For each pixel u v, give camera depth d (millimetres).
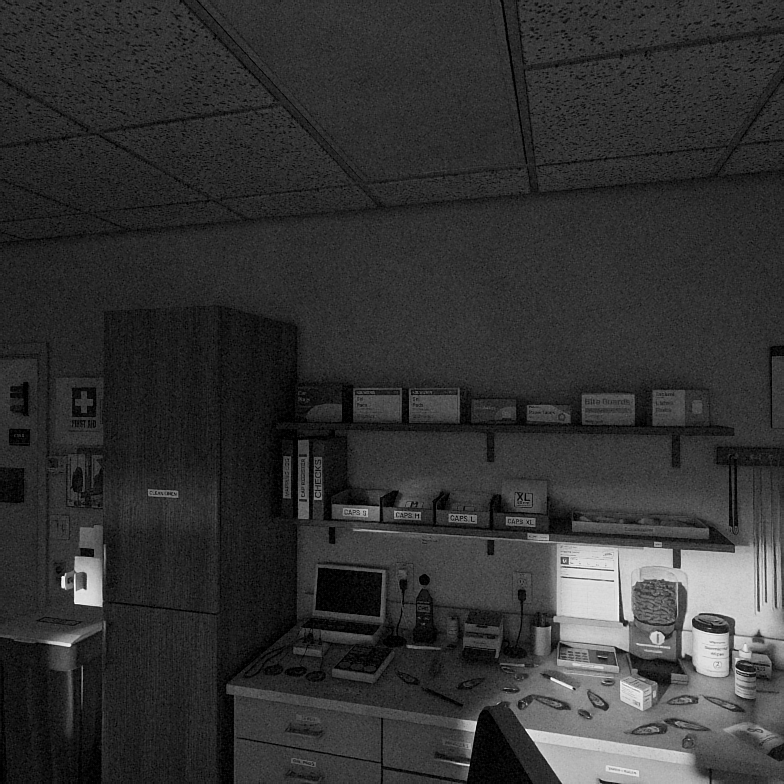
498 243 2295
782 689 1871
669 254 2128
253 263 2585
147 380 2019
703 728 1647
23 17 1210
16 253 2946
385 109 1613
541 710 1744
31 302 2918
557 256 2234
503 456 2282
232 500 2026
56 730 2330
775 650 2008
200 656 1952
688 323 2109
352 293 2458
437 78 1457
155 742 1996
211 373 1951
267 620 2264
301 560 2510
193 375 1969
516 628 2243
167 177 2084
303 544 2508
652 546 1883
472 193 2247
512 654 2115
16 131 1727
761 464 1981
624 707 1761
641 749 1565
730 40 1296
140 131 1727
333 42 1310
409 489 2341
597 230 2196
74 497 2747
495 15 1211
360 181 2147
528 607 2251
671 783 1572
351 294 2459
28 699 2382
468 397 2322
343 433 2463
